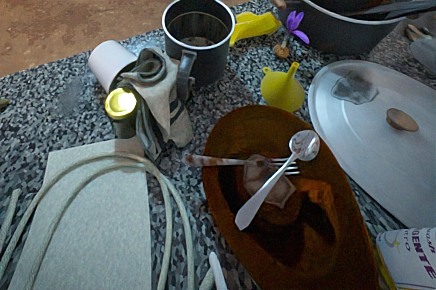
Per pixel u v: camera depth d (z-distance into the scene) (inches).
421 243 13.66
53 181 17.75
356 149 19.23
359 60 24.73
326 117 20.91
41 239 16.31
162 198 17.32
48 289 15.39
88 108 21.68
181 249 15.81
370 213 17.43
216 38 25.54
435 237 13.18
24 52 71.58
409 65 24.79
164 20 21.31
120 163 18.34
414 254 13.98
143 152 19.18
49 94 22.55
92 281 15.29
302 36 22.90
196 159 16.76
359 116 20.61
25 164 18.81
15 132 20.32
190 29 26.01
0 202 17.65
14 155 19.24
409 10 21.28
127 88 19.37
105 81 20.26
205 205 17.06
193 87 23.02
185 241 15.99
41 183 18.02
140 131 17.96
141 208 16.84
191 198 17.32
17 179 18.27
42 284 15.50
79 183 17.51
